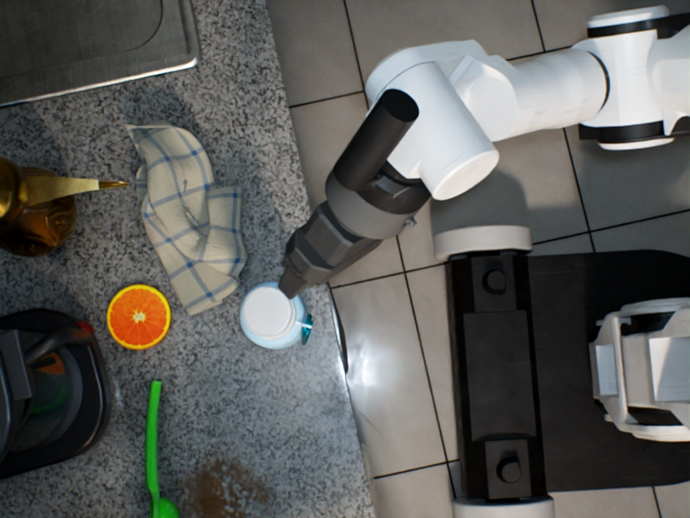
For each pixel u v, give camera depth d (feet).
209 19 3.870
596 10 6.913
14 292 3.743
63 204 3.556
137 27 4.452
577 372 6.042
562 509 6.479
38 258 3.758
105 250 3.758
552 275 6.121
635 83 2.973
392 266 6.703
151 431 3.587
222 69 3.843
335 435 3.656
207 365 3.696
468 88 2.858
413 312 6.661
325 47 6.909
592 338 5.662
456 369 6.151
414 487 6.512
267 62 3.844
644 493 6.484
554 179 6.763
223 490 3.634
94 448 3.663
